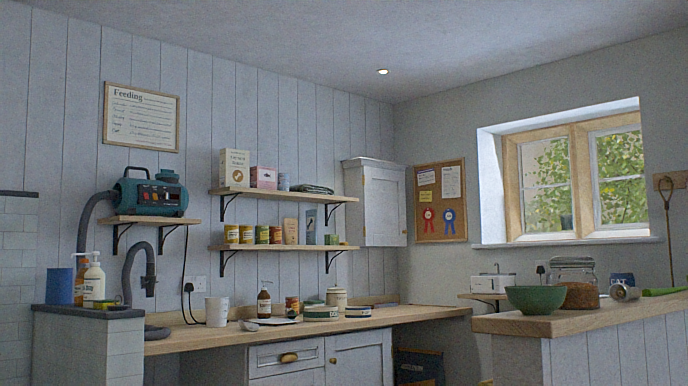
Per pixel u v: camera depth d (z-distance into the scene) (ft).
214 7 8.806
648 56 10.232
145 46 9.861
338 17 9.244
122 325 6.603
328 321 9.857
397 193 13.236
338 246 11.602
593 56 10.920
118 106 9.396
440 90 13.279
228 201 10.716
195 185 10.268
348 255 12.746
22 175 8.329
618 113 11.487
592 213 11.945
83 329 6.951
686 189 9.660
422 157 13.590
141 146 9.577
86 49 9.152
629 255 10.215
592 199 12.006
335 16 9.205
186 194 9.381
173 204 9.109
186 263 9.998
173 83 10.163
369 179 12.583
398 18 9.323
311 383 9.207
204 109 10.550
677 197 9.746
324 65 11.467
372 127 13.716
